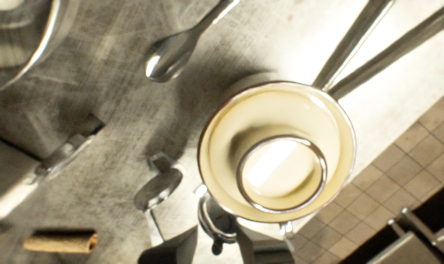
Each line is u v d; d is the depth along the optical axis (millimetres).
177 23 215
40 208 296
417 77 234
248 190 160
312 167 160
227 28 217
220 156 167
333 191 182
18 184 227
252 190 166
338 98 225
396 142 1143
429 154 1168
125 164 272
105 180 280
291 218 190
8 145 256
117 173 277
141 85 237
